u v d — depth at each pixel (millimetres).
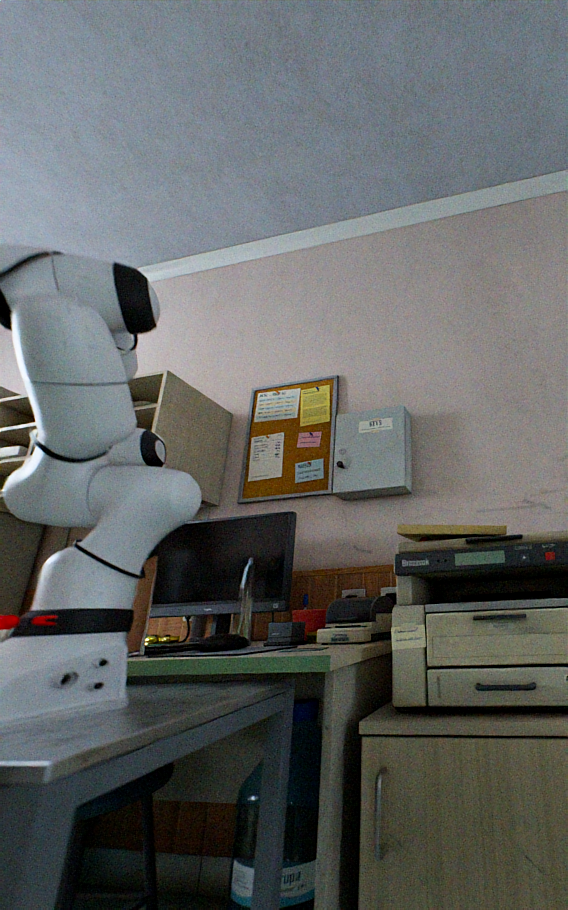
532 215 1683
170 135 1481
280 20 1210
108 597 560
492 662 718
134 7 1172
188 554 1265
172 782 1123
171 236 1863
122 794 811
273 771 647
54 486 561
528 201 1712
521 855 598
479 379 1487
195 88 1355
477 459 1390
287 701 685
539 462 1342
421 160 1597
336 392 1577
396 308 1672
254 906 593
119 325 590
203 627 1301
